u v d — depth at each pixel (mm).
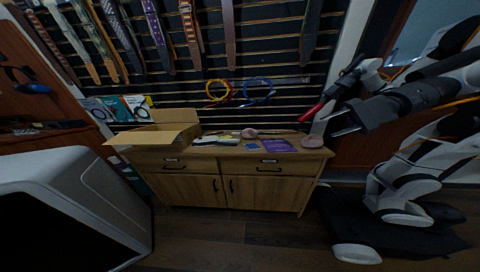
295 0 565
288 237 801
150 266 685
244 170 677
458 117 423
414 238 651
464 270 623
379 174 636
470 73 214
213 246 768
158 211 1031
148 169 744
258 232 838
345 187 1220
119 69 740
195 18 548
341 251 620
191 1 520
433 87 228
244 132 739
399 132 975
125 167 993
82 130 996
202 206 960
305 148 608
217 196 856
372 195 742
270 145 656
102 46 640
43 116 1059
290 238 795
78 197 432
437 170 495
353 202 884
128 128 1060
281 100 817
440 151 441
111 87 862
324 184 1044
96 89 880
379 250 643
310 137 577
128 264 676
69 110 1001
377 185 700
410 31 1307
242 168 669
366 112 274
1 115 1092
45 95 940
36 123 888
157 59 738
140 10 619
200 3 587
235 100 843
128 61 758
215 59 714
